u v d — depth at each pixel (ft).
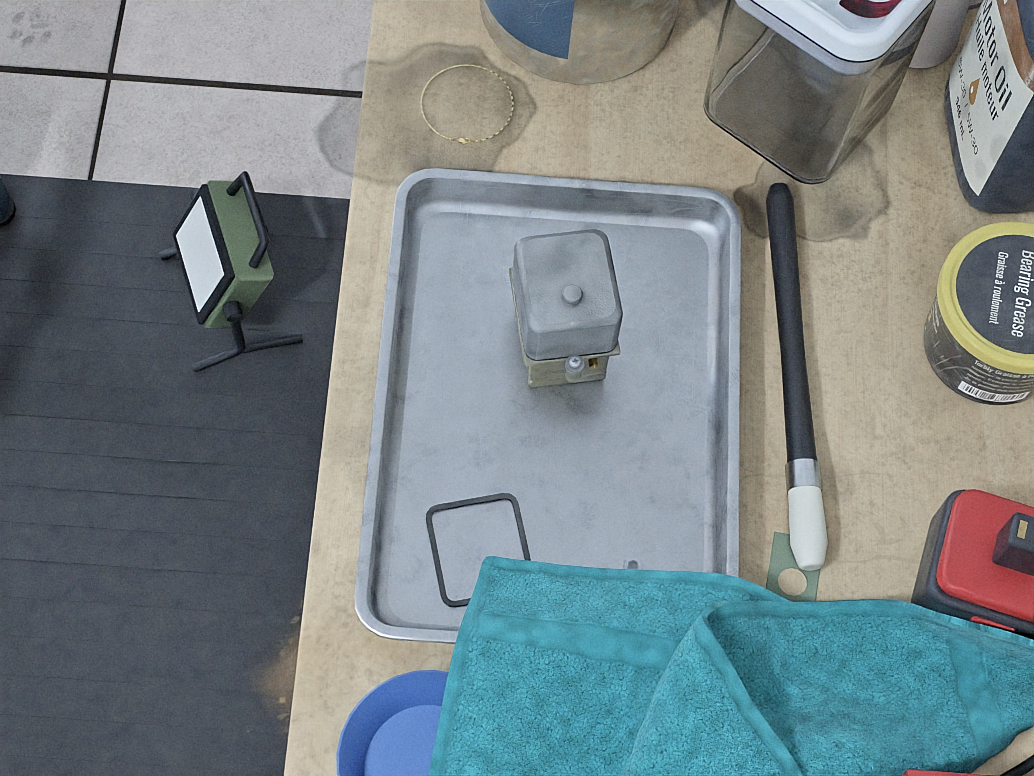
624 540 3.410
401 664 3.301
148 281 6.359
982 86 3.580
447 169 3.646
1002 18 3.449
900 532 3.449
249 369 6.230
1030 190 3.656
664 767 3.072
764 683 3.240
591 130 3.808
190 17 6.858
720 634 3.214
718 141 3.809
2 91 6.684
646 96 3.850
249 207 5.841
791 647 3.285
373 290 3.626
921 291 3.674
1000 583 3.206
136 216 6.469
